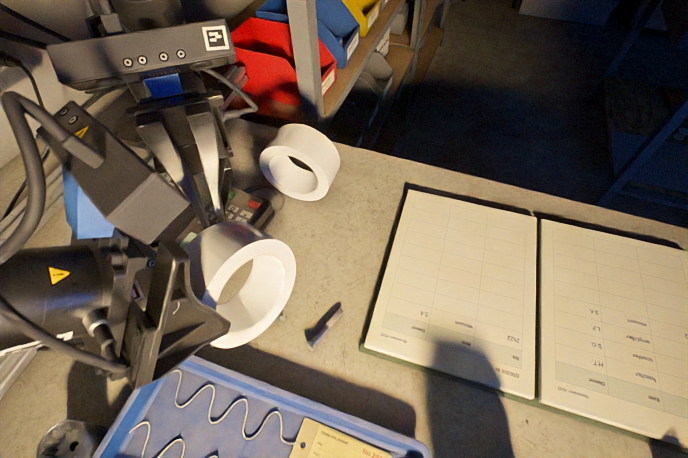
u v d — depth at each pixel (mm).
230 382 393
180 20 323
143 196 162
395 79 1515
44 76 634
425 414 377
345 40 962
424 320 424
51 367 413
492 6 2971
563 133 2036
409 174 579
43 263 194
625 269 458
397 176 577
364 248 499
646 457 351
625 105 1881
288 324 437
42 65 627
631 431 361
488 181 567
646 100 1911
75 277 201
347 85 870
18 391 398
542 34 2689
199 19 938
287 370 406
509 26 2769
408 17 1837
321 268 482
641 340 405
